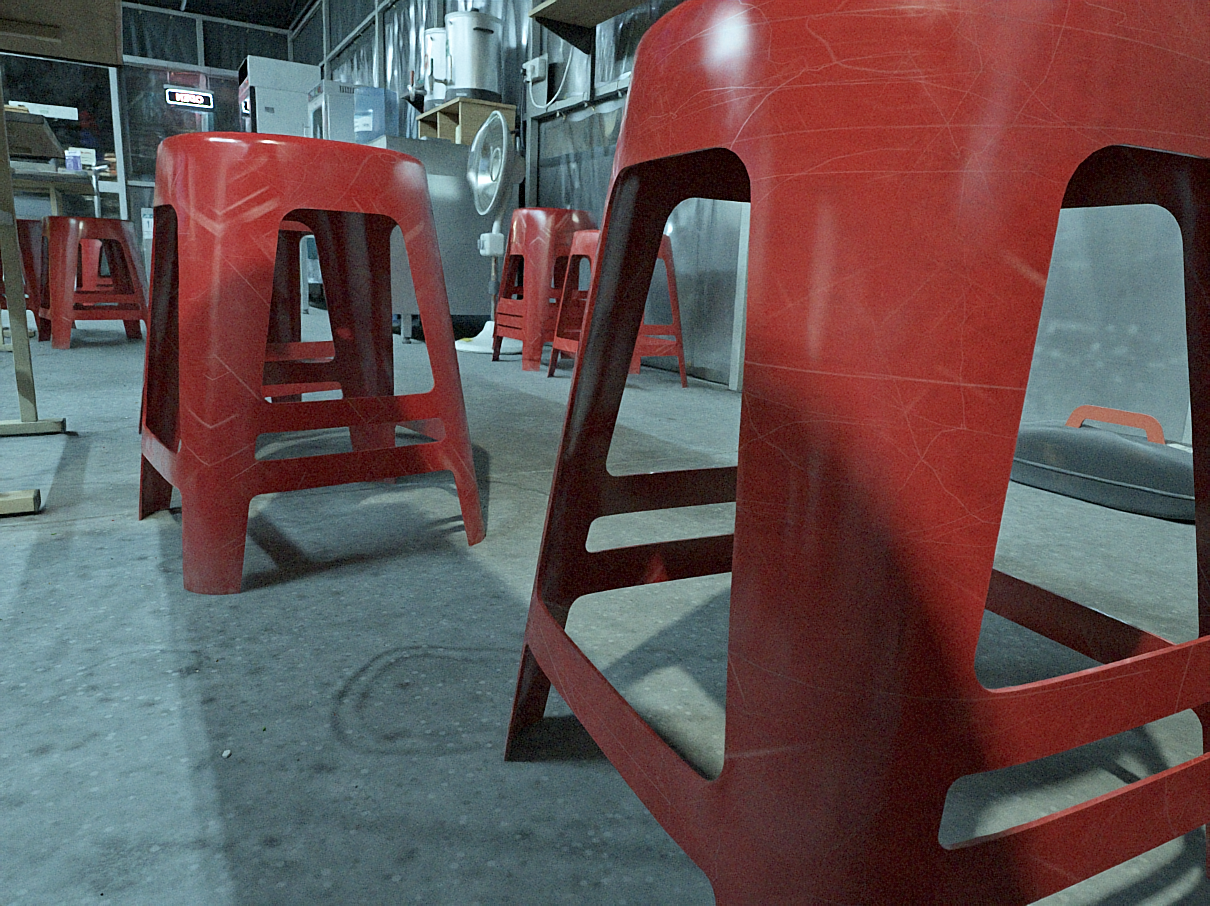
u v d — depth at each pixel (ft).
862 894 0.937
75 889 1.378
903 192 0.904
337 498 3.761
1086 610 1.702
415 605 2.614
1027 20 0.876
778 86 0.982
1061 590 2.983
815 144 0.950
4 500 3.256
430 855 1.503
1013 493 4.391
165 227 3.084
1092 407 4.499
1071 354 5.245
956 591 0.914
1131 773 1.850
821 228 0.944
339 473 2.798
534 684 1.914
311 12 22.673
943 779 0.933
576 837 1.569
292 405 2.673
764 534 0.983
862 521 0.923
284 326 5.624
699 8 1.102
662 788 1.130
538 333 8.733
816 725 0.944
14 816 1.550
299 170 2.611
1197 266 1.383
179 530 3.226
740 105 1.026
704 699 2.107
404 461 2.950
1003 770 1.845
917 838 0.935
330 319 3.728
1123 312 4.957
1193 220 1.378
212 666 2.164
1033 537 3.616
